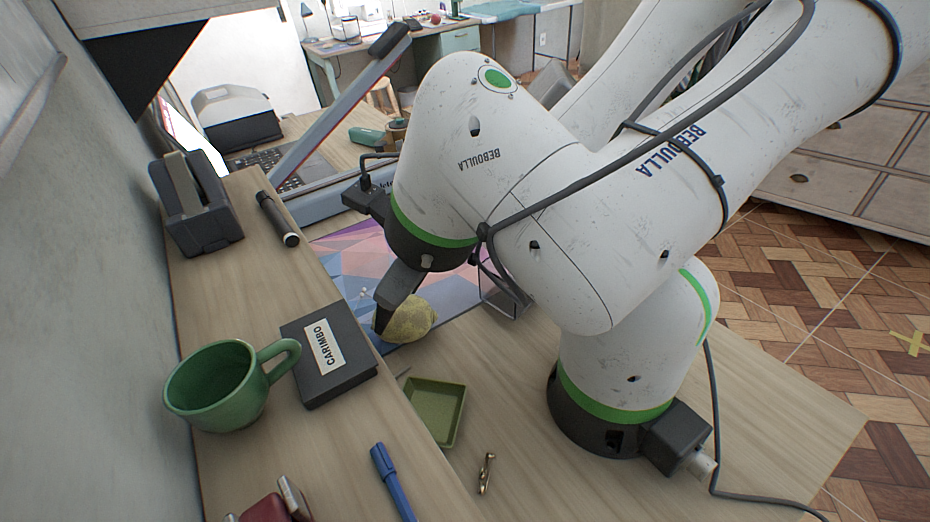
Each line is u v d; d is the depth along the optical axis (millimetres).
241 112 1141
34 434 167
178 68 2545
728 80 278
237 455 289
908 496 1142
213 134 1129
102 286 293
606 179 253
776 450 451
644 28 443
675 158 250
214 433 282
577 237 242
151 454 245
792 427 469
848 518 1114
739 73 278
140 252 412
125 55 658
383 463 268
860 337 1559
